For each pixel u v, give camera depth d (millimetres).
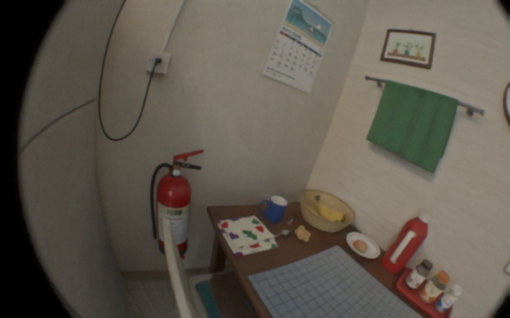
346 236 794
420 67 675
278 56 754
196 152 634
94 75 317
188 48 551
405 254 558
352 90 1008
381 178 832
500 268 237
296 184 1168
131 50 432
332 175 1076
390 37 789
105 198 546
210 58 614
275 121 896
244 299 573
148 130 586
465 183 498
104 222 563
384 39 829
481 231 393
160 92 561
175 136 660
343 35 896
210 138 750
